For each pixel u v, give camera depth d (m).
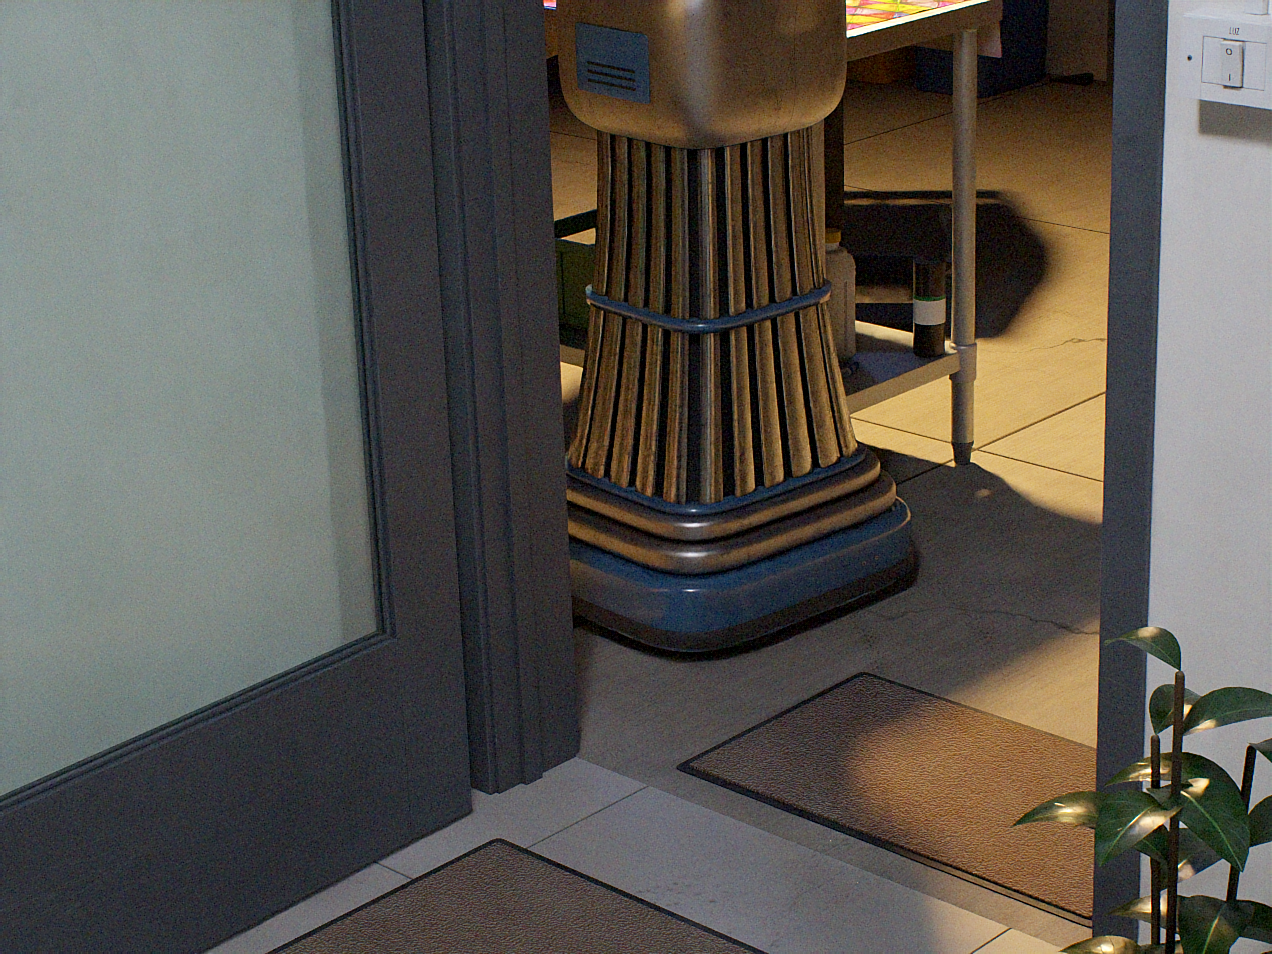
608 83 4.004
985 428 5.096
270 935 3.404
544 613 3.735
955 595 4.348
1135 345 2.787
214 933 3.369
